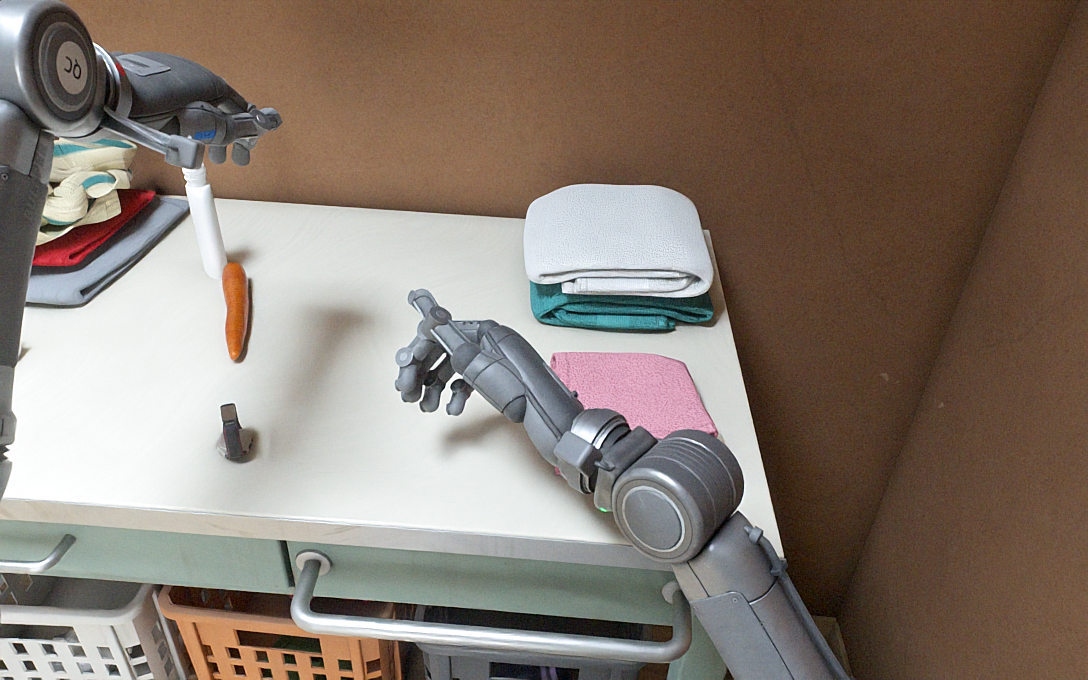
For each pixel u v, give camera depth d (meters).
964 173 1.055
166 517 0.670
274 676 0.954
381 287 0.961
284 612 1.122
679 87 1.021
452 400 0.700
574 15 0.982
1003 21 0.951
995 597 1.012
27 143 0.455
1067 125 0.930
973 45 0.967
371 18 1.003
